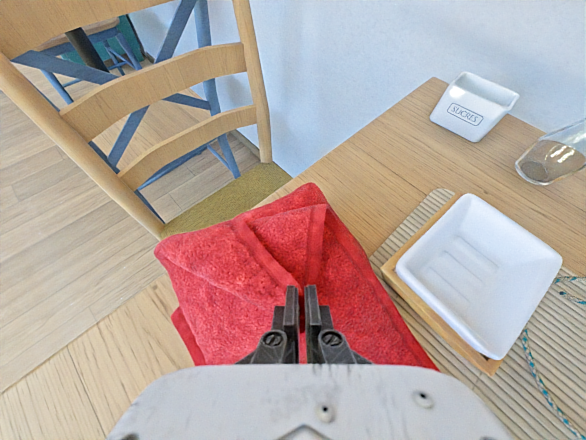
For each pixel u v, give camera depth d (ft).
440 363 0.636
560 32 1.039
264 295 0.509
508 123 1.143
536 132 1.117
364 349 0.611
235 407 0.199
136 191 2.260
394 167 0.983
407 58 1.545
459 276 0.676
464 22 1.246
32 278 3.057
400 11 1.423
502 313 0.579
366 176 0.954
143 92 1.284
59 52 3.293
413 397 0.202
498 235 0.694
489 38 1.212
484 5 1.158
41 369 0.609
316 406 0.197
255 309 0.559
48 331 2.769
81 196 3.685
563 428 0.577
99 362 0.620
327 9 1.743
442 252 0.709
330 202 0.888
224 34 2.851
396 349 0.631
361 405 0.197
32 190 3.711
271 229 0.584
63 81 5.081
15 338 2.724
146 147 2.239
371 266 0.762
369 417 0.187
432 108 1.181
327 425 0.182
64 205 3.597
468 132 1.047
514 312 0.563
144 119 2.426
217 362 0.591
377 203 0.892
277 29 2.203
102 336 0.649
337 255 0.619
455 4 1.230
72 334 2.761
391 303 0.644
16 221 3.443
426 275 0.672
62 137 1.084
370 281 0.621
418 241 0.635
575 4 0.971
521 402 0.599
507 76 1.246
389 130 1.092
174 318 0.651
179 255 0.557
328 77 2.098
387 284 0.735
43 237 3.335
